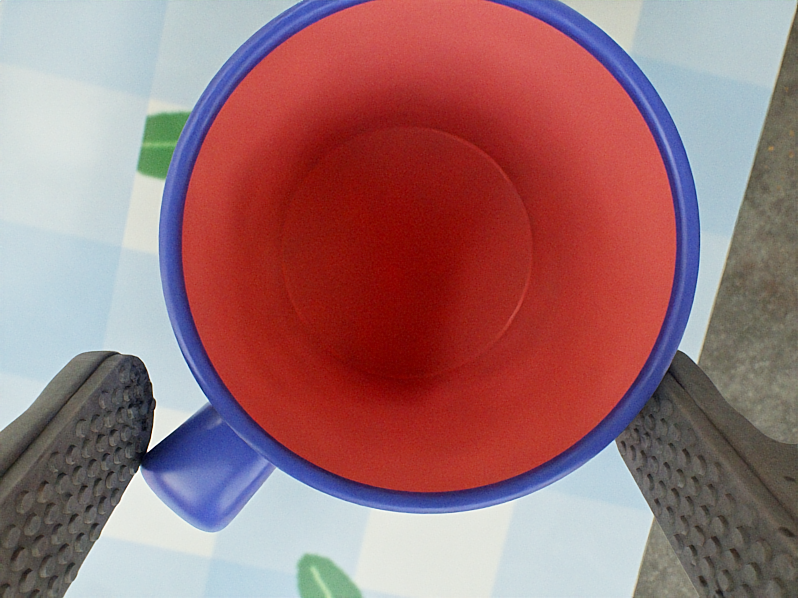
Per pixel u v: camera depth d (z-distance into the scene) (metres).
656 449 0.104
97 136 0.188
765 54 0.192
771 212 0.942
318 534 0.203
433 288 0.193
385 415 0.147
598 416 0.103
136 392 0.116
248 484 0.111
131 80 0.187
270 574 0.204
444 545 0.205
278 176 0.155
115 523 0.201
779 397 0.971
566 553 0.206
